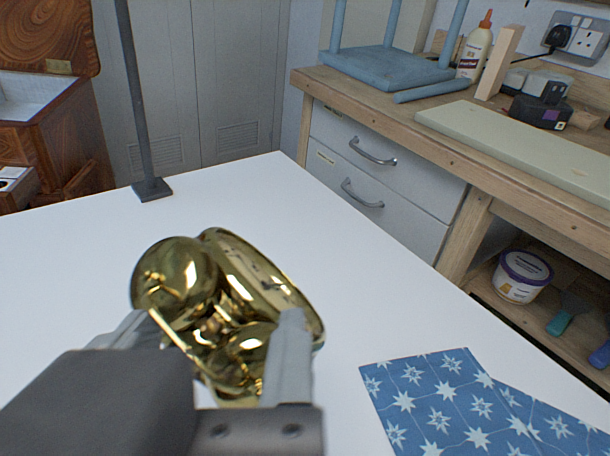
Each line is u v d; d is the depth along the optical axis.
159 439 0.072
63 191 0.946
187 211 0.720
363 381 0.486
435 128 0.795
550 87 0.831
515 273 0.914
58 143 0.925
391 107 0.876
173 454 0.079
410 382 0.491
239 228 0.697
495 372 0.519
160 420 0.073
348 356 0.513
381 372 0.497
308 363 0.138
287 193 0.803
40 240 0.621
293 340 0.152
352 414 0.453
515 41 0.932
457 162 0.722
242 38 1.793
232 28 1.738
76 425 0.069
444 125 0.778
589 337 0.907
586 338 0.903
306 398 0.120
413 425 0.444
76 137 1.012
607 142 0.843
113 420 0.070
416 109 0.883
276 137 2.249
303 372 0.133
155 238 0.653
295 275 0.620
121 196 0.735
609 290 1.043
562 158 0.709
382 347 0.530
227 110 1.951
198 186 0.788
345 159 1.053
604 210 0.614
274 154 0.929
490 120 0.825
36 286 0.550
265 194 0.791
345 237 0.709
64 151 0.954
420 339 0.548
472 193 0.779
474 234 0.816
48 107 0.897
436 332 0.560
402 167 0.900
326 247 0.682
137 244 0.637
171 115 1.785
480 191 0.764
